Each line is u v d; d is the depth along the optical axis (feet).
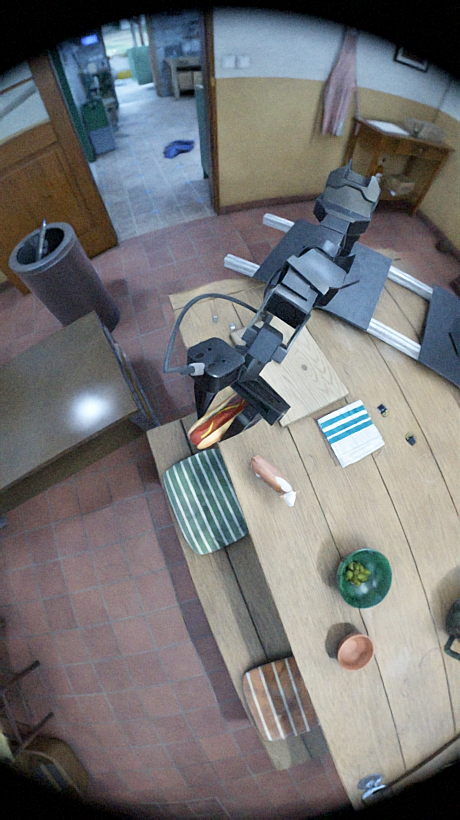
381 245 6.099
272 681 2.063
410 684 1.349
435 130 3.854
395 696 1.328
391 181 5.818
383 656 1.451
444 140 4.323
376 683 1.383
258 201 6.361
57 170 3.765
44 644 3.413
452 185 5.004
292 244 2.469
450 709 1.206
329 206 1.133
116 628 3.571
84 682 3.231
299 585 1.649
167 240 6.126
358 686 1.387
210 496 2.635
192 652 3.466
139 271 5.789
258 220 6.346
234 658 2.288
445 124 3.944
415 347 2.122
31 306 5.598
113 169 7.730
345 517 1.784
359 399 2.060
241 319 2.310
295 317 0.890
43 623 3.537
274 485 1.657
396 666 1.415
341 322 2.296
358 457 1.900
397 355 2.189
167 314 5.356
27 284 3.486
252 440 1.969
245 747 2.869
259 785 2.532
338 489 1.847
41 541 3.985
